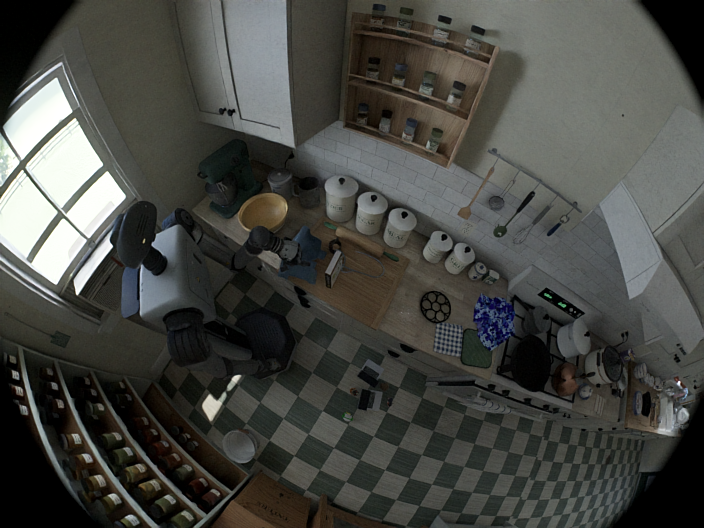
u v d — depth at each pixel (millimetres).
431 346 910
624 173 394
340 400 1470
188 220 671
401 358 1448
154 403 1062
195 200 1216
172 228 556
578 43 247
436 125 753
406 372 1633
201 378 1380
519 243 851
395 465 1189
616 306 719
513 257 1005
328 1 430
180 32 475
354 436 1316
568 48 281
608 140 379
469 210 903
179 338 420
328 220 1217
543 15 253
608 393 690
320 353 1663
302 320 1798
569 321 961
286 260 764
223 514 470
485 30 397
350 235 1107
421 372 1507
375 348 1572
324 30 515
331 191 1080
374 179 1130
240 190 1273
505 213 862
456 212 1016
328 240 1145
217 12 383
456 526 712
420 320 976
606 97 296
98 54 240
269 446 1187
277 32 421
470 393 1079
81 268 560
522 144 617
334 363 1630
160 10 340
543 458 1075
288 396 1439
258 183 1319
